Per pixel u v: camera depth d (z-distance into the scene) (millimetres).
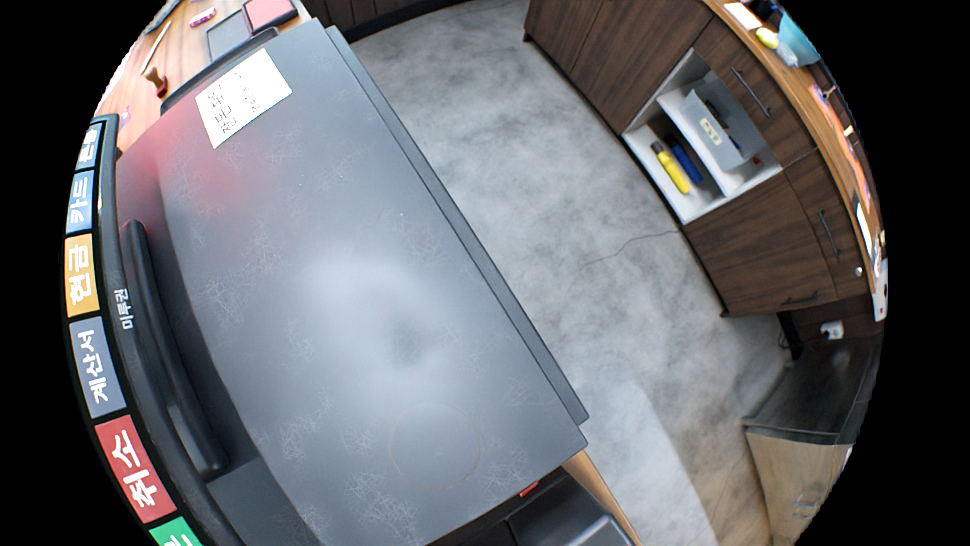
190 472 120
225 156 216
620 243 1339
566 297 1282
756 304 1071
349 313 205
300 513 180
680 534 1141
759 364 1305
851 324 881
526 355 210
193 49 356
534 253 1301
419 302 210
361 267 211
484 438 199
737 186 1022
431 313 210
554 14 1177
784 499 906
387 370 202
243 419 187
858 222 503
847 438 529
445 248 217
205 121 220
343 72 235
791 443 838
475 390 204
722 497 1182
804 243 764
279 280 205
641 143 1313
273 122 224
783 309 948
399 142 239
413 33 1454
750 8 621
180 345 191
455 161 1342
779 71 557
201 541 100
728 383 1277
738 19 575
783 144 686
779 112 641
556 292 1282
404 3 1347
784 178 740
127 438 97
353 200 218
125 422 101
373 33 1432
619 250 1334
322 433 191
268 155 219
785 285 903
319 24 244
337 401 196
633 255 1335
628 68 1057
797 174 688
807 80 588
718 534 1145
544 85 1449
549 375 219
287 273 206
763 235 915
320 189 217
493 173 1346
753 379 1290
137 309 171
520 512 243
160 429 119
